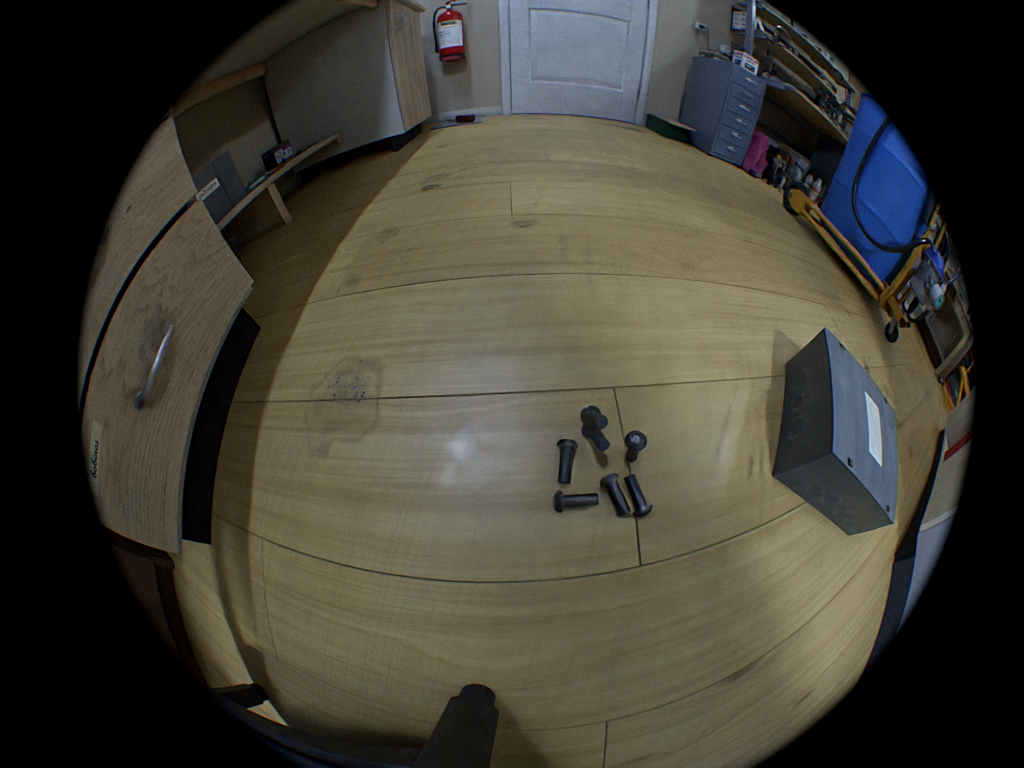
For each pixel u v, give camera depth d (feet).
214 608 0.360
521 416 0.933
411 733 0.319
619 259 1.350
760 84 1.451
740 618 0.529
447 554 0.714
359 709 0.342
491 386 0.988
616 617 0.607
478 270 1.295
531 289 1.225
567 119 3.766
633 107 3.745
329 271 1.378
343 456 0.851
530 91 3.577
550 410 0.943
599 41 2.344
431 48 2.344
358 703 0.361
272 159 1.690
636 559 0.698
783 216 2.206
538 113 4.209
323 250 1.519
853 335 1.201
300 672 0.369
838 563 0.502
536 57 2.827
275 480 0.779
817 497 0.636
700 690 0.392
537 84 3.424
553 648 0.564
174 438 0.426
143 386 0.270
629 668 0.504
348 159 3.094
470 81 3.250
